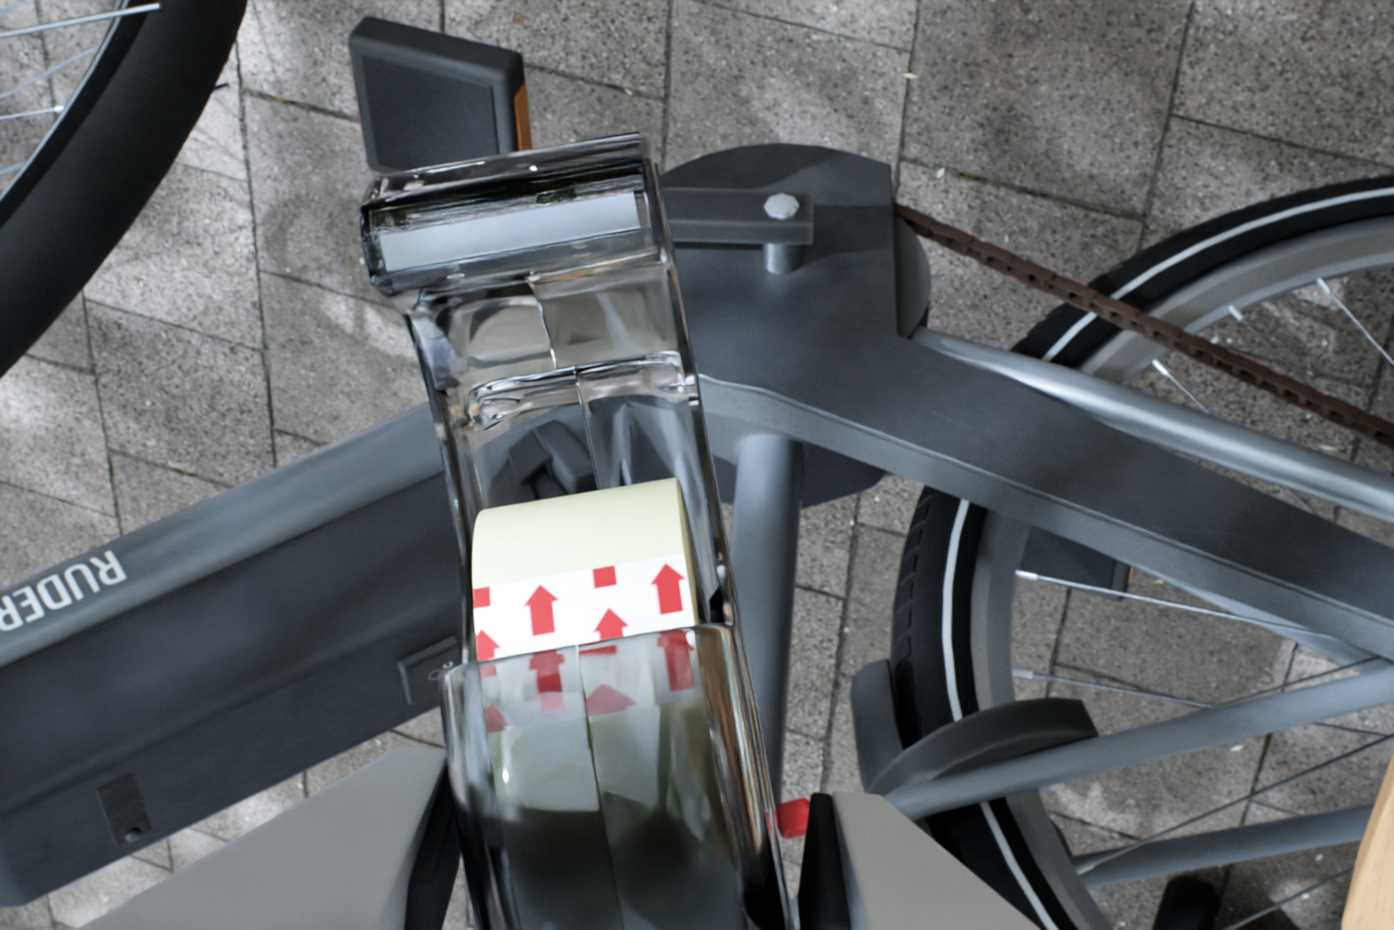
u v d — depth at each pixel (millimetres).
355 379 1898
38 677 1144
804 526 1818
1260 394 1592
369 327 1856
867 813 220
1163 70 1469
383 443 1247
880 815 220
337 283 1839
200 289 1899
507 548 220
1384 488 1169
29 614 1181
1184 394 1614
